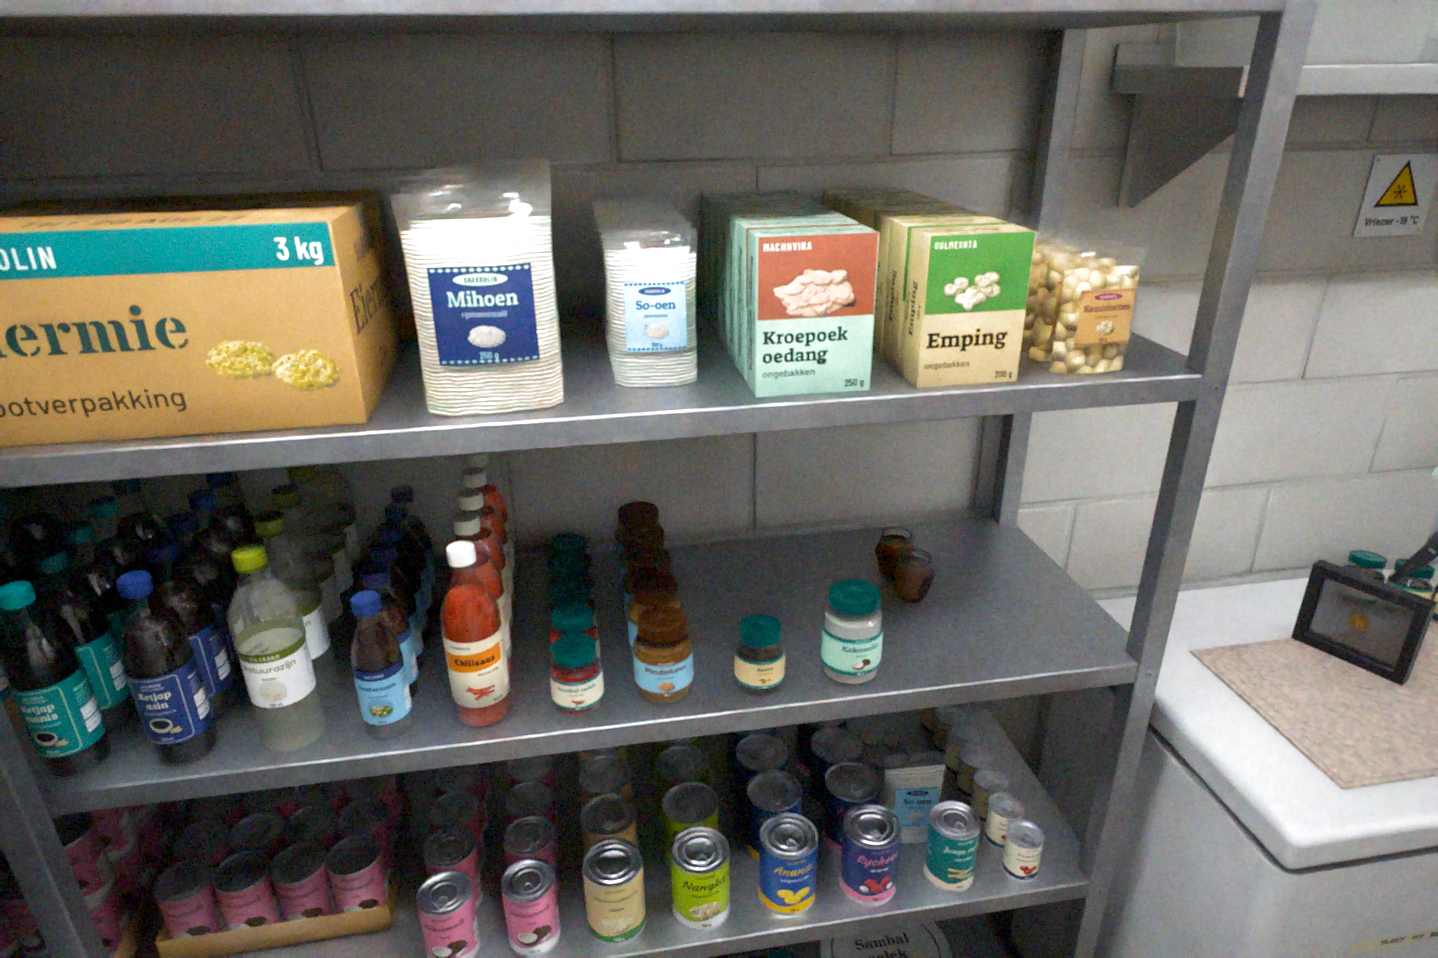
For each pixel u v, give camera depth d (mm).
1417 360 1652
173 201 988
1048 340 1077
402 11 763
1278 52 900
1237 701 1354
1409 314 1609
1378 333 1614
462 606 1039
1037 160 1355
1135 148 1396
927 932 1596
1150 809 1401
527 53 1207
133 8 731
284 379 891
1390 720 1305
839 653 1150
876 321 1117
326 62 1172
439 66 1195
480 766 1462
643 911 1302
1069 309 1012
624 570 1332
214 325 859
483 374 921
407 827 1484
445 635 1067
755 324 955
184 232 824
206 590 1127
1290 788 1191
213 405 891
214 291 847
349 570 1277
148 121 1166
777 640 1133
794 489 1544
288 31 1032
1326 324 1588
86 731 1025
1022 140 1366
